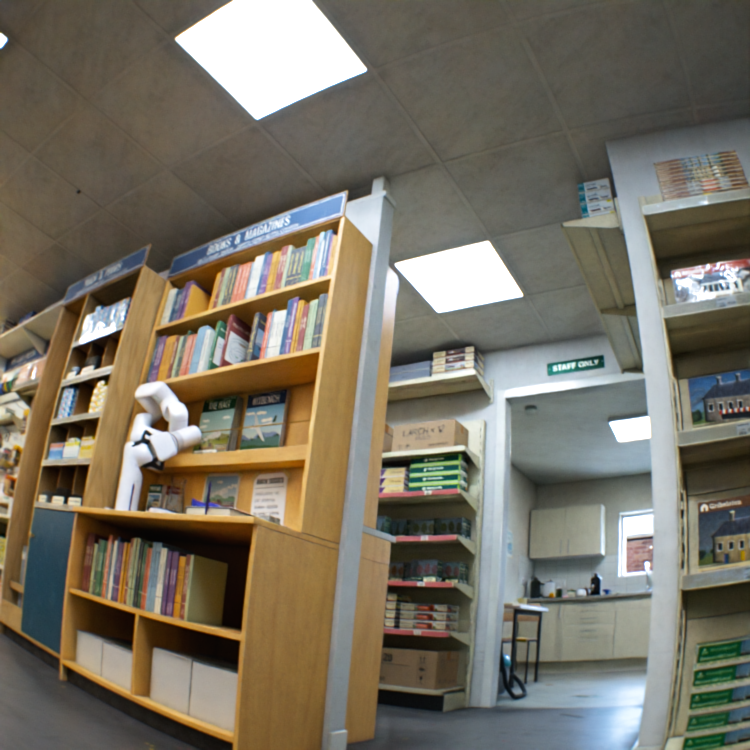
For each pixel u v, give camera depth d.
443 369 4.040
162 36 1.913
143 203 2.920
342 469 2.044
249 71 2.115
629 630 5.487
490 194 2.718
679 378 1.684
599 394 4.688
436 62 2.037
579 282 3.299
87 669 1.830
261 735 1.435
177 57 2.025
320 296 2.204
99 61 1.993
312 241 2.362
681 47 1.731
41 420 2.883
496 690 3.233
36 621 2.124
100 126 2.368
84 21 1.770
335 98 2.249
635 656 5.313
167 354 2.574
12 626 2.231
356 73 2.118
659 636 1.453
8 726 0.937
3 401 4.009
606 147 2.268
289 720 1.554
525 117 2.245
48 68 1.973
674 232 1.699
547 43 1.875
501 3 1.736
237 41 1.967
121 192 2.832
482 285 3.437
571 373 3.793
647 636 5.347
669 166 1.695
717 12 1.516
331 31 1.926
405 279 3.450
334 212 2.328
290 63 2.078
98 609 2.106
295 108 2.308
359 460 2.109
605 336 3.767
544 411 5.108
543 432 5.593
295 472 2.174
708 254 1.773
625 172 2.171
